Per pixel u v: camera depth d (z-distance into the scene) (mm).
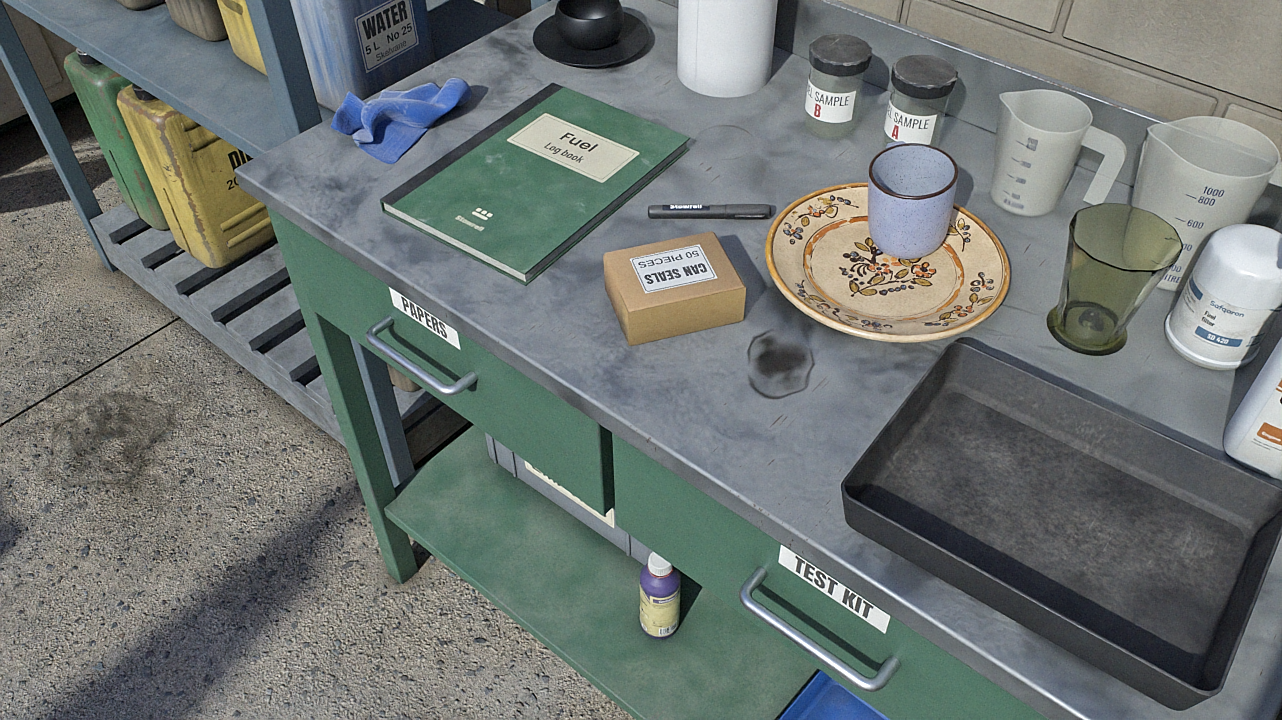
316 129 1289
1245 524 862
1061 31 1231
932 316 1028
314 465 2055
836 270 1084
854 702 1465
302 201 1186
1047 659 784
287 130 1400
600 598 1588
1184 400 967
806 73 1377
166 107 1968
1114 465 908
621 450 1003
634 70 1384
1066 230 1144
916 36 1272
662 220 1159
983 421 945
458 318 1057
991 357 939
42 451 2083
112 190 2693
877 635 887
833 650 951
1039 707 779
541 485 1692
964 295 1047
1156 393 974
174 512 1977
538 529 1677
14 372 2237
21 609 1832
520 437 1140
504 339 1028
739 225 1152
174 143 1992
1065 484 895
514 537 1667
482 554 1644
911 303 1048
